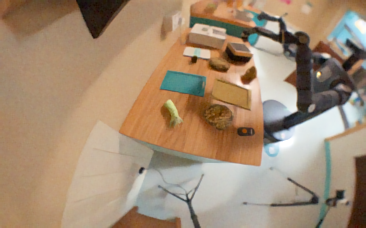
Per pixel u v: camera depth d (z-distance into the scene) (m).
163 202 0.833
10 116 0.066
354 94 1.365
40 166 0.115
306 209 0.616
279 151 1.061
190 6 0.706
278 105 1.067
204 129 0.413
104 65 0.244
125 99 0.394
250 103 0.467
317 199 0.299
